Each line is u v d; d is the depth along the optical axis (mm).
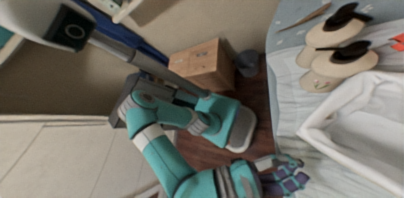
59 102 1184
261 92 1205
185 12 872
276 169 976
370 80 207
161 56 1446
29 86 1089
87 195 898
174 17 923
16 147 710
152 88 493
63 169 813
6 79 1035
